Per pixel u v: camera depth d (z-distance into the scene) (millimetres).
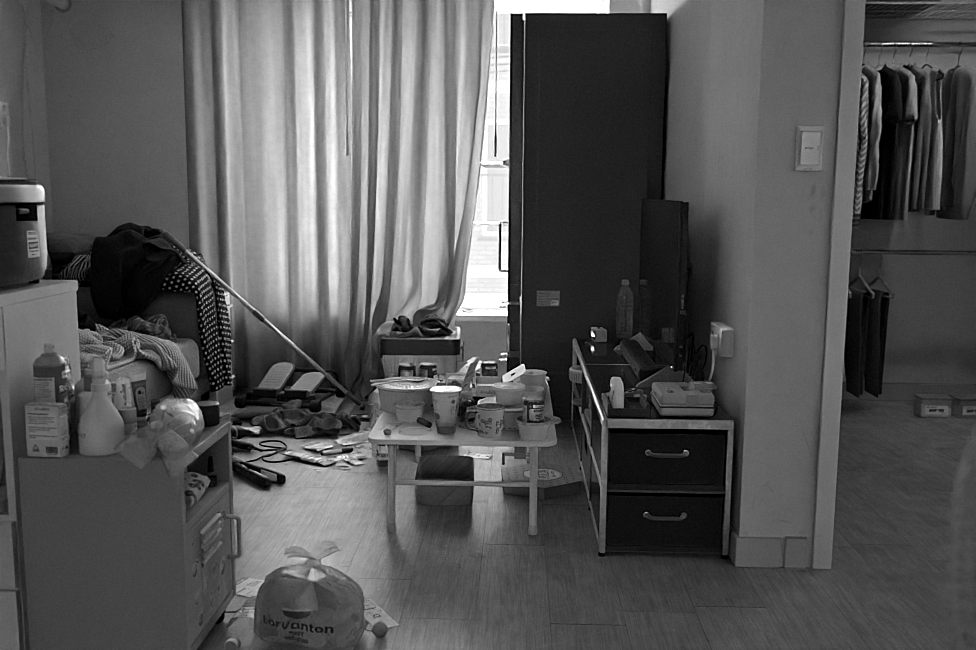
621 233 4234
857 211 4348
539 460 3832
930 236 4890
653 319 3596
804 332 2659
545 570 2716
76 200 5006
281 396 4501
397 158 4719
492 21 4679
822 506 2715
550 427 3071
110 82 4914
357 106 4711
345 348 4931
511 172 4215
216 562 2254
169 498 2011
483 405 2988
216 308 4442
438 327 4623
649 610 2461
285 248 4934
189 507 2131
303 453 3832
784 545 2747
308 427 4198
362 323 4949
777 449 2708
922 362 4982
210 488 2294
